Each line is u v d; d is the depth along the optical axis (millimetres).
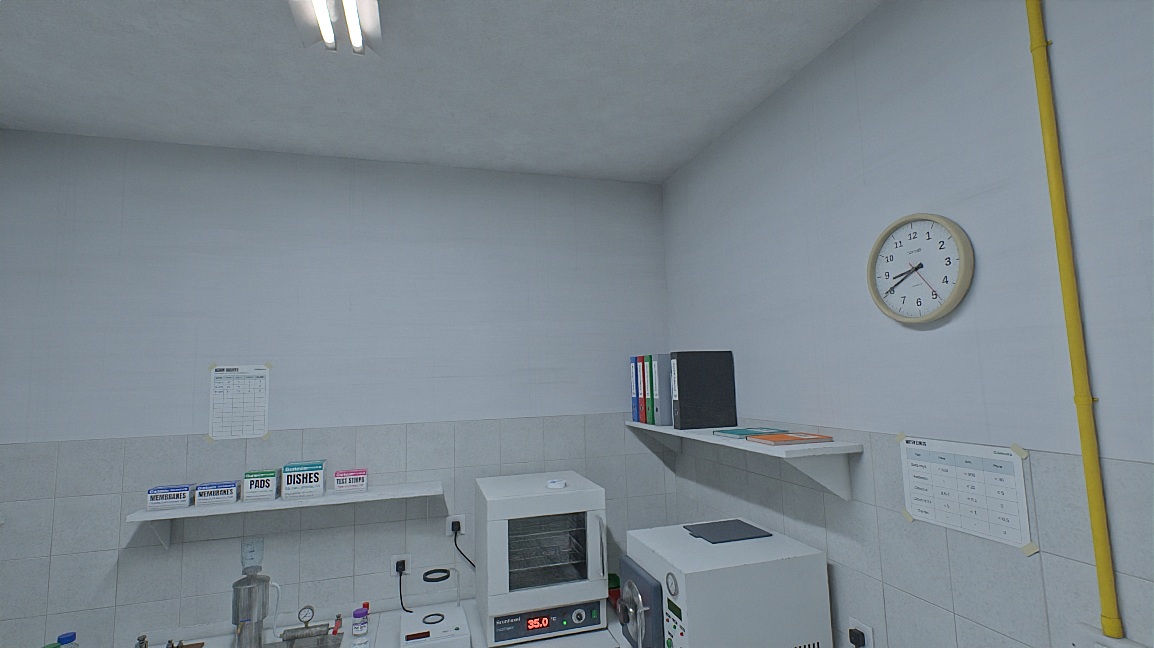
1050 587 1074
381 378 2315
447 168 2498
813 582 1586
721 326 2258
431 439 2346
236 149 2246
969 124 1235
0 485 1905
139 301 2088
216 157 2221
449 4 1427
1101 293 995
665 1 1440
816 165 1715
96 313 2043
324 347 2263
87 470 1982
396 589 2241
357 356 2296
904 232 1378
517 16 1482
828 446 1500
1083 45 1022
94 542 1965
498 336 2483
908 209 1390
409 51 1625
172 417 2078
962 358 1251
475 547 2271
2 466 1913
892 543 1435
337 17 1410
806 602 1572
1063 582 1052
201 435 2099
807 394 1754
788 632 1544
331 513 2201
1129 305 956
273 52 1610
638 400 2488
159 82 1749
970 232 1233
